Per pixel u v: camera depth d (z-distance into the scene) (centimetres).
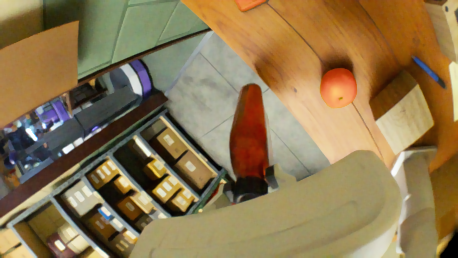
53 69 32.2
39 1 22.5
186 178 176.8
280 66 32.9
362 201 5.4
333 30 24.6
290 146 136.6
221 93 155.3
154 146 197.1
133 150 197.3
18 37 23.1
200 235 10.1
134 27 54.5
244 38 34.8
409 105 14.9
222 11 34.9
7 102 24.4
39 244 75.7
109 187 163.9
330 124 30.8
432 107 14.4
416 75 16.4
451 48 7.2
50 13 26.6
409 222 8.6
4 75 20.6
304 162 134.1
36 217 97.7
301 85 31.8
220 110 163.9
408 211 10.7
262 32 32.2
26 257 46.5
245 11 30.7
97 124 154.8
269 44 32.4
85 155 123.7
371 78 22.9
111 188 164.3
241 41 35.4
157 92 206.1
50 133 121.1
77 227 93.5
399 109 16.3
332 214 6.4
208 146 195.8
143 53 71.9
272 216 8.8
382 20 18.3
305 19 26.7
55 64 31.8
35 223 92.8
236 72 138.7
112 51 55.8
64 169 107.4
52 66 31.3
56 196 117.8
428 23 11.7
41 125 466.8
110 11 40.8
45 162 119.1
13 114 27.9
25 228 75.9
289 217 7.9
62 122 134.4
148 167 168.3
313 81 30.1
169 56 171.7
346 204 6.2
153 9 54.2
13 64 21.4
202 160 193.1
